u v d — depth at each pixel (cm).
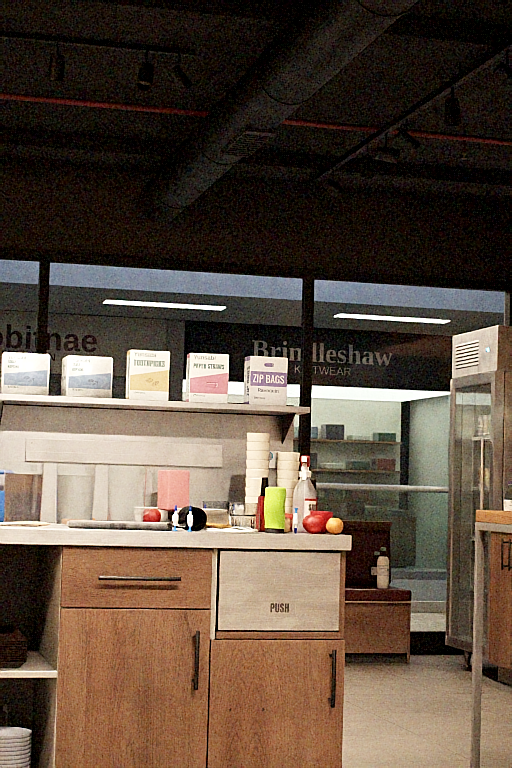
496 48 606.1
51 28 632.4
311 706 429.8
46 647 442.5
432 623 1167.9
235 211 929.9
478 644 432.3
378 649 884.5
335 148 840.6
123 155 833.6
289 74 572.5
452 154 846.6
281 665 428.3
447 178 876.4
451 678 818.7
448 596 880.2
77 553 415.7
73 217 904.1
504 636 792.5
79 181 906.4
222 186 928.8
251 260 930.5
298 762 427.8
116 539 416.7
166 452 489.3
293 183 939.8
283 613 429.8
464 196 964.7
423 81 698.3
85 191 907.0
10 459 476.9
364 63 671.8
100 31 635.0
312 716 429.7
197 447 492.0
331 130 798.9
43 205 900.0
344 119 774.4
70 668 413.2
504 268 973.2
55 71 640.6
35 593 475.5
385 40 607.5
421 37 602.4
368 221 951.6
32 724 472.4
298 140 823.9
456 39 606.0
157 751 417.8
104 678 415.4
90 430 483.9
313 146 837.3
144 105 743.6
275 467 471.6
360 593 880.2
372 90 716.7
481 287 969.3
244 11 584.0
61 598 413.9
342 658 433.0
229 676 424.3
